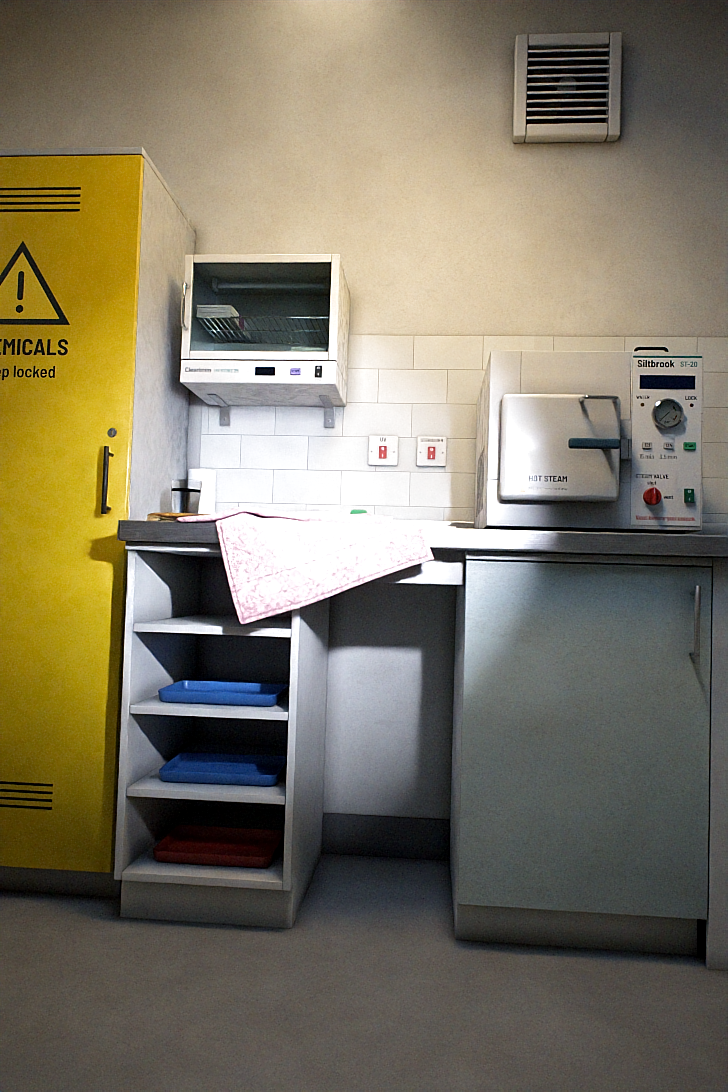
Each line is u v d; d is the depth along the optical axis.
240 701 1.823
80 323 1.924
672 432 1.723
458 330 2.310
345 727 2.285
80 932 1.727
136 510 1.957
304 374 2.050
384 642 2.287
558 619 1.700
